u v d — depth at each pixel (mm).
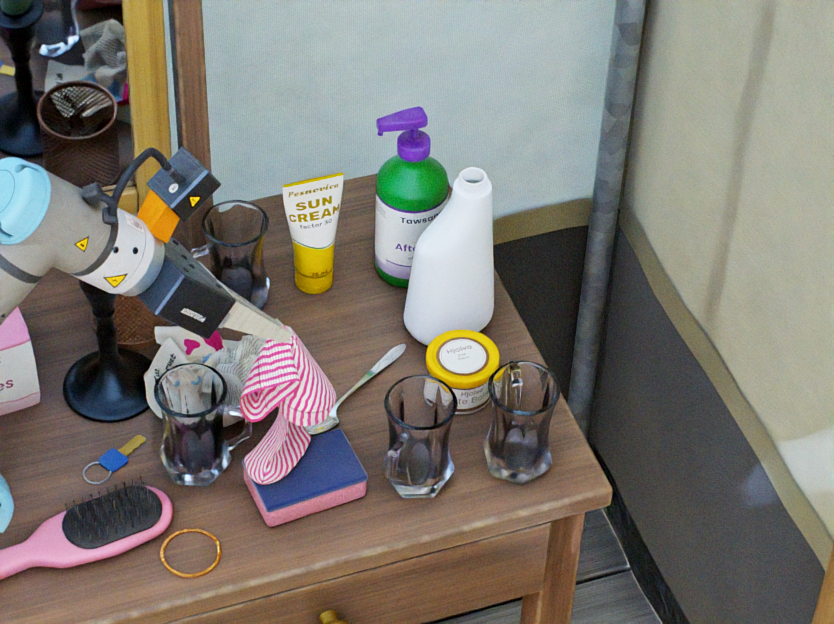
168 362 2000
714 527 2410
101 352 1947
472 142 2336
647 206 2393
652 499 2608
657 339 2445
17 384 1941
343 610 1910
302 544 1862
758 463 2245
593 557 2803
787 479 2169
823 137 1931
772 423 2188
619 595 2759
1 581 1825
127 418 1959
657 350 2453
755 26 2015
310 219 2027
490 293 2028
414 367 2019
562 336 2631
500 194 2411
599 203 2400
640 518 2670
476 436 1958
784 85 1985
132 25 1902
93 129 1995
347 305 2077
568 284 2563
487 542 1912
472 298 2009
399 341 2044
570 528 1972
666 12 2217
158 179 1618
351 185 2204
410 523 1882
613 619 2731
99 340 1934
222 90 2148
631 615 2736
